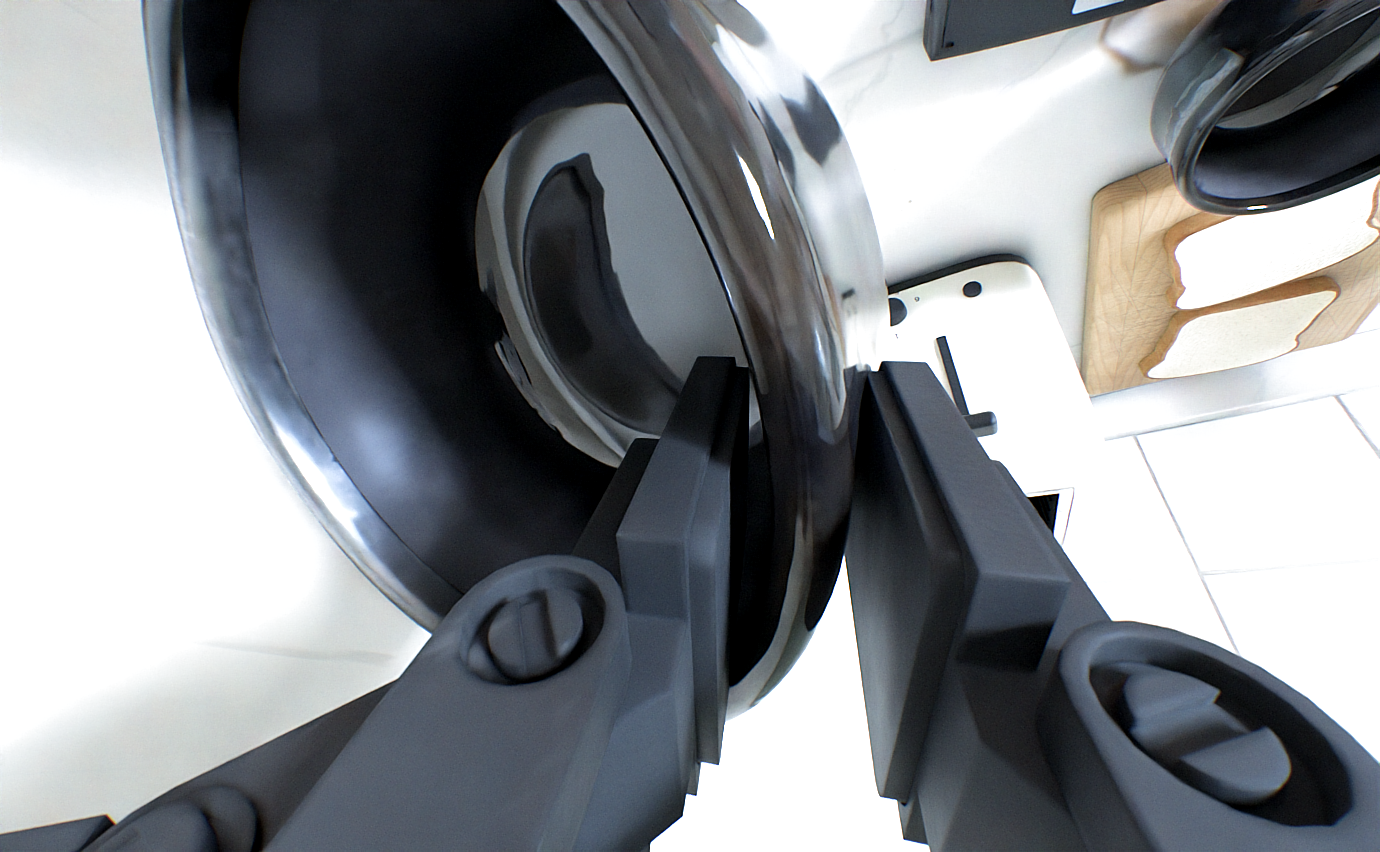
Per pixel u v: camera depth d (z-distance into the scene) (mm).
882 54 288
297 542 159
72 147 144
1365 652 422
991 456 346
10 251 129
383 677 168
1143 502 546
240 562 147
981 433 337
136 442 137
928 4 262
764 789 307
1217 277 386
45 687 114
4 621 112
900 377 59
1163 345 466
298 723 147
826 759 379
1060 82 299
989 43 263
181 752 128
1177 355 472
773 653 52
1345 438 476
